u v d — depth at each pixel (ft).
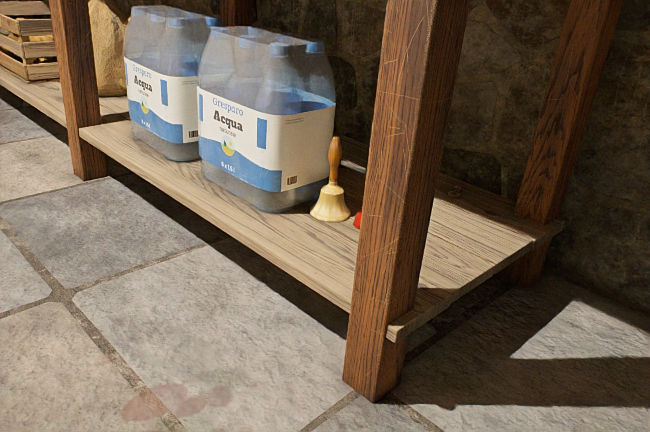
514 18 3.759
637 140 3.414
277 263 3.059
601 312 3.644
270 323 3.280
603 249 3.749
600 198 3.687
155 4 7.076
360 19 4.725
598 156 3.606
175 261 3.819
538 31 3.667
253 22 5.765
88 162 4.848
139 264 3.754
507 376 3.016
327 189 3.443
